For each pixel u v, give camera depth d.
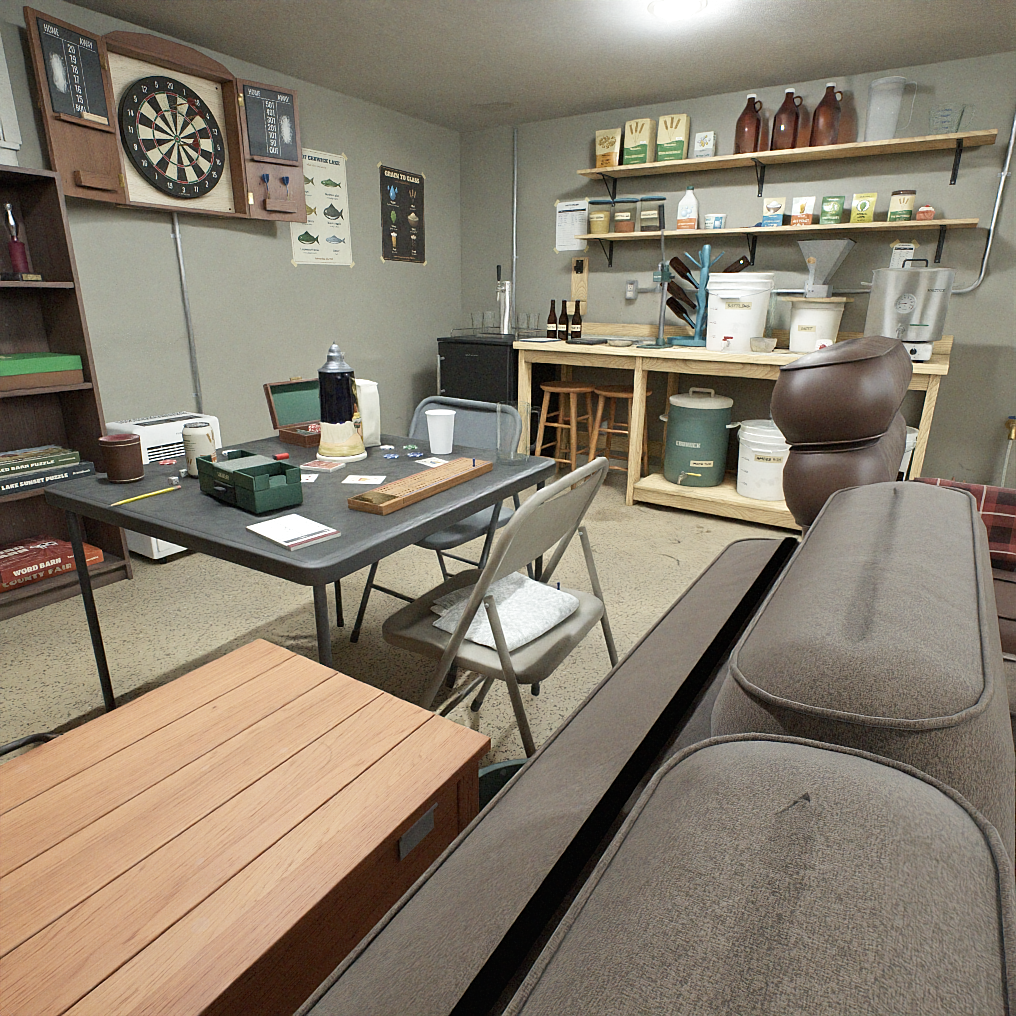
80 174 2.379
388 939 0.384
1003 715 0.426
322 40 2.778
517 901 0.378
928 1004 0.222
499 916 0.370
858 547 0.639
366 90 3.463
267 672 0.944
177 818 0.682
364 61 3.026
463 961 0.346
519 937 0.350
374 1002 0.340
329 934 0.634
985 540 0.747
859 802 0.308
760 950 0.242
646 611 2.455
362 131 3.678
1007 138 2.902
